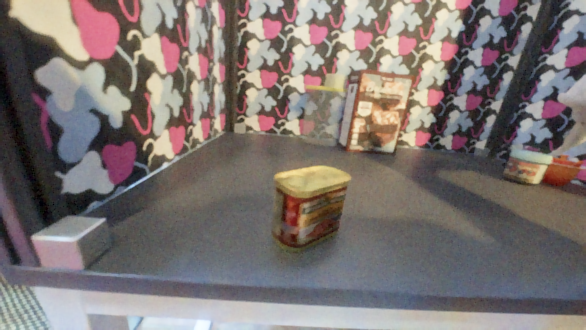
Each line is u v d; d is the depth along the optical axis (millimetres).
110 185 313
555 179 617
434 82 878
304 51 831
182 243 242
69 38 235
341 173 289
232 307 224
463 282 227
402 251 268
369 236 292
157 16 385
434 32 815
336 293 205
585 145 662
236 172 469
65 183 246
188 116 547
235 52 799
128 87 332
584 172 659
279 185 234
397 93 714
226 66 809
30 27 197
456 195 469
